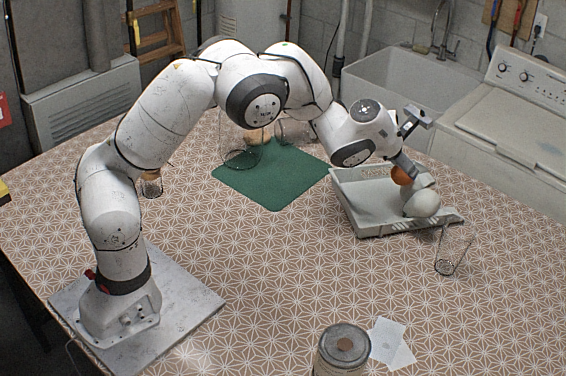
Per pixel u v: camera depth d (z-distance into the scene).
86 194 0.847
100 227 0.807
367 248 1.320
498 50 2.063
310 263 1.269
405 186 1.426
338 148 1.147
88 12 1.590
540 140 1.733
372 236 1.358
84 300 1.025
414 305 1.172
